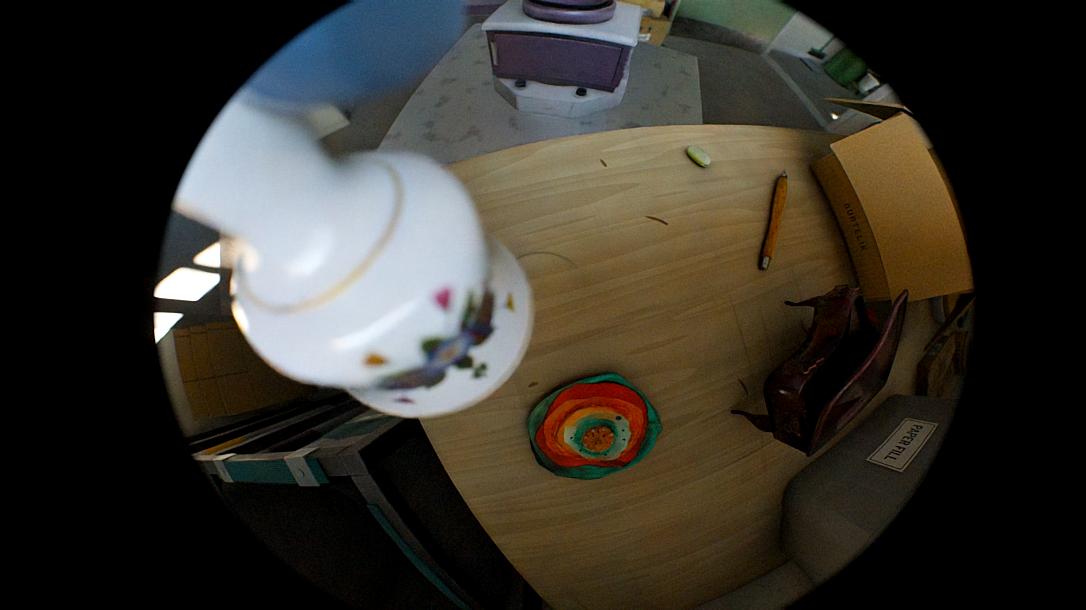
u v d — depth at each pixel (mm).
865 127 1015
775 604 151
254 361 729
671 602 199
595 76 324
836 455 205
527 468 204
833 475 180
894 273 164
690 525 209
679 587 202
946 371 226
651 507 208
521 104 378
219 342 590
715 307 224
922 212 123
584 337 215
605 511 205
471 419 204
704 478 214
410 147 384
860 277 233
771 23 975
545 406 193
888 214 154
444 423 202
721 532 211
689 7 983
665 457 213
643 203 226
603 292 218
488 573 260
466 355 62
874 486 129
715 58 1320
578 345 214
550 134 401
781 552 213
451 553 227
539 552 197
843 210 228
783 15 848
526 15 231
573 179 223
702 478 213
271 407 791
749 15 951
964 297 142
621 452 191
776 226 223
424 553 170
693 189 230
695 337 221
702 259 226
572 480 206
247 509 165
